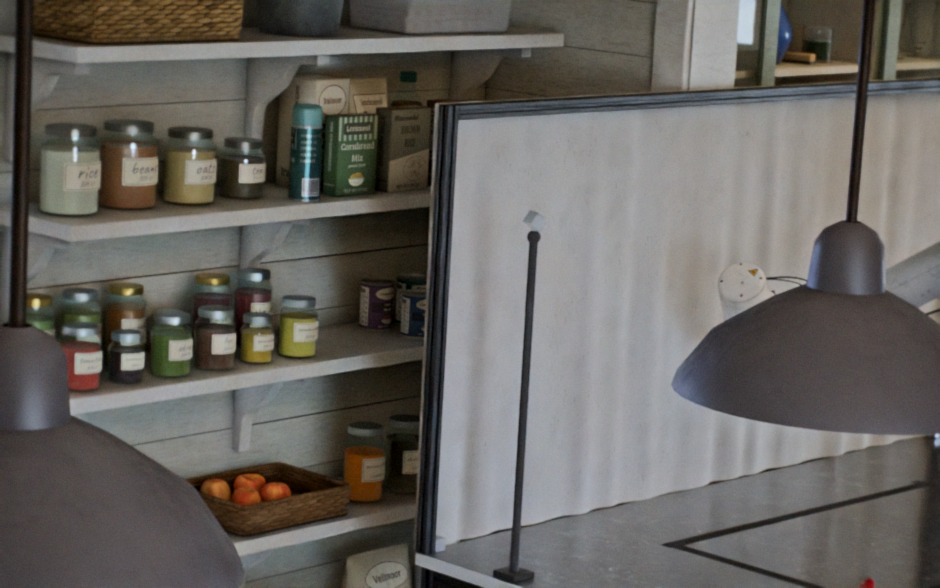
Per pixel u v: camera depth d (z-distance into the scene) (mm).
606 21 5871
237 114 5581
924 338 2856
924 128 6374
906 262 5184
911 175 6364
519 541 5123
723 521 5648
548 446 5539
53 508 1987
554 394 5528
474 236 5265
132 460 2084
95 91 5286
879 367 2796
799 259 6082
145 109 5391
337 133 5500
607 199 5546
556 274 5464
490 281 5310
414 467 5860
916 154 6370
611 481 5709
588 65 5920
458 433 5323
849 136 6150
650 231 5667
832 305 2868
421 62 5972
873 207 6266
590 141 5474
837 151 6130
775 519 5689
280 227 5553
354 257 5916
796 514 5742
